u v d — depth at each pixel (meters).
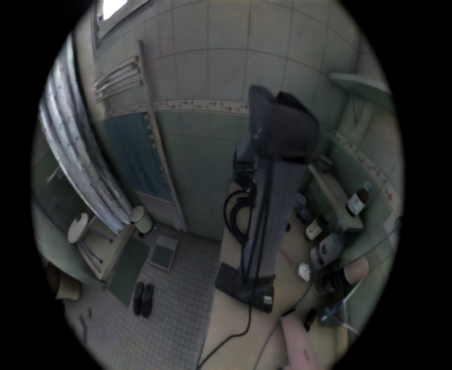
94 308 0.460
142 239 1.092
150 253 1.002
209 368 0.131
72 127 0.377
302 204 0.444
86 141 0.568
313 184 0.456
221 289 0.262
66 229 0.615
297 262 0.307
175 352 0.468
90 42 0.219
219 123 0.437
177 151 0.570
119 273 0.787
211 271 0.947
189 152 0.557
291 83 0.288
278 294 0.249
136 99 0.432
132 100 0.437
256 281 0.162
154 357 0.400
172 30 0.256
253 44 0.254
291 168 0.121
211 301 0.772
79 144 0.459
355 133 0.213
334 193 0.256
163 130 0.511
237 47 0.270
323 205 0.370
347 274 0.139
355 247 0.178
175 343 0.517
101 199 0.737
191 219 0.996
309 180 0.478
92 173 0.607
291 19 0.173
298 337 0.130
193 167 0.611
